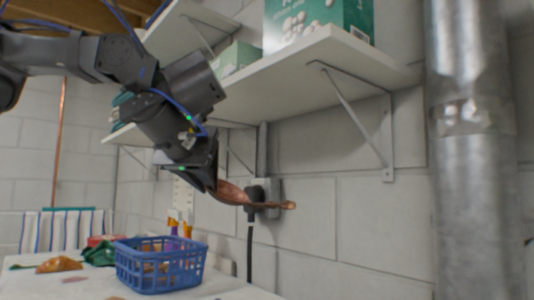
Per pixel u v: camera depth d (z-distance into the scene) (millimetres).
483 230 375
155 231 1563
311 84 574
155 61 393
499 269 366
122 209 2095
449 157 410
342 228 672
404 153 576
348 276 648
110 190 2264
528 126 437
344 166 681
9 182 1898
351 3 505
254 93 633
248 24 1046
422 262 534
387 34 627
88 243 1337
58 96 2102
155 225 1571
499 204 375
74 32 420
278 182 832
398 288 563
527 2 451
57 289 616
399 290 561
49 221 1446
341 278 661
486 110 390
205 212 1164
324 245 704
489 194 378
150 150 1738
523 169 440
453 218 400
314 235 731
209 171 523
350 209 660
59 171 2070
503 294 363
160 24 1067
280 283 808
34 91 2018
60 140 2020
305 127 787
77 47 412
